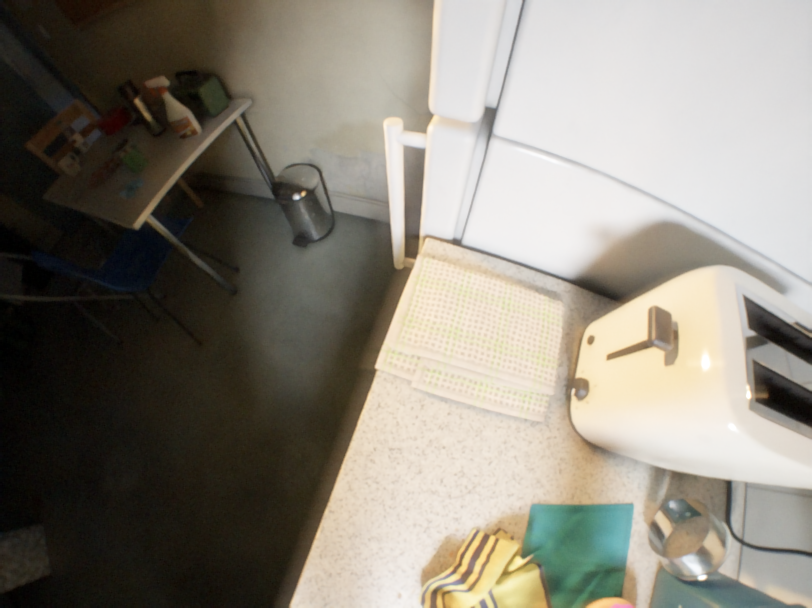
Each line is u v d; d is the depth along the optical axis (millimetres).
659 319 155
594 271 320
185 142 826
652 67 110
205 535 898
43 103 1081
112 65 806
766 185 122
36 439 1001
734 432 101
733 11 64
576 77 141
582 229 269
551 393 284
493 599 202
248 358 1234
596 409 224
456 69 170
